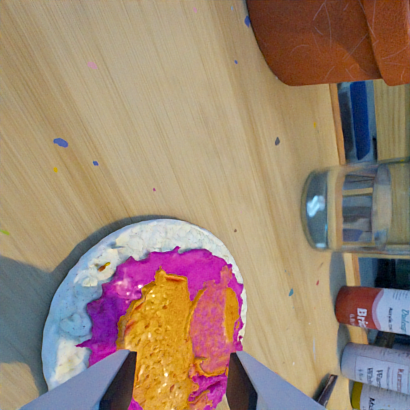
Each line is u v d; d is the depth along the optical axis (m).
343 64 0.160
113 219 0.105
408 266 3.492
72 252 0.095
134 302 0.104
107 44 0.100
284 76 0.183
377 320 0.284
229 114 0.152
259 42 0.166
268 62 0.175
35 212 0.086
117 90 0.104
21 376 0.086
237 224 0.164
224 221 0.155
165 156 0.122
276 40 0.161
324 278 0.276
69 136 0.092
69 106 0.092
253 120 0.169
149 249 0.113
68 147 0.092
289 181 0.209
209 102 0.140
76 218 0.095
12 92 0.080
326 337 0.290
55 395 0.054
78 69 0.093
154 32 0.114
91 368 0.068
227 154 0.153
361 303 0.290
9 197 0.081
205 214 0.143
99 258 0.096
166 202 0.124
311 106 0.229
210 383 0.141
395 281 3.782
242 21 0.156
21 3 0.080
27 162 0.084
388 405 0.354
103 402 0.055
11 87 0.080
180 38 0.124
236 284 0.153
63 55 0.089
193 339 0.130
